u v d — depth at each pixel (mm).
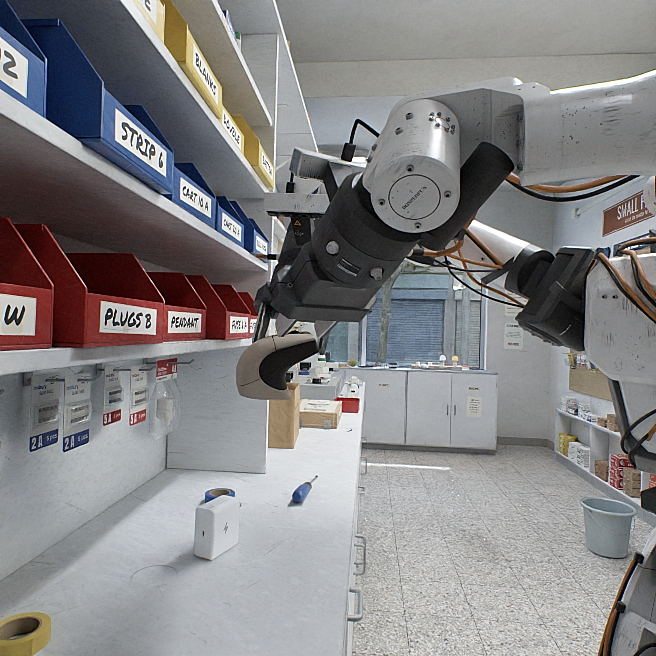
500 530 3119
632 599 670
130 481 1023
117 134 440
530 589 2404
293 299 496
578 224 4849
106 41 541
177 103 687
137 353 525
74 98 415
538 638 2017
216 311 797
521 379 5553
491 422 5023
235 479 1127
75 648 526
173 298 766
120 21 504
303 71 3012
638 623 647
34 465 725
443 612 2186
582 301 735
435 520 3256
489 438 5024
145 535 814
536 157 351
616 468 3729
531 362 5543
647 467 660
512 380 5563
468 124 409
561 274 798
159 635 552
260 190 1109
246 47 1185
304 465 1258
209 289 798
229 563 725
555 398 5321
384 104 3070
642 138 328
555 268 812
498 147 407
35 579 665
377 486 3936
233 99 1044
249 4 1076
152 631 559
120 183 481
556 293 765
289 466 1245
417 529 3099
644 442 629
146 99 677
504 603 2272
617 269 645
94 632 554
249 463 1178
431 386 5086
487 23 2587
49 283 391
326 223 445
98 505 902
